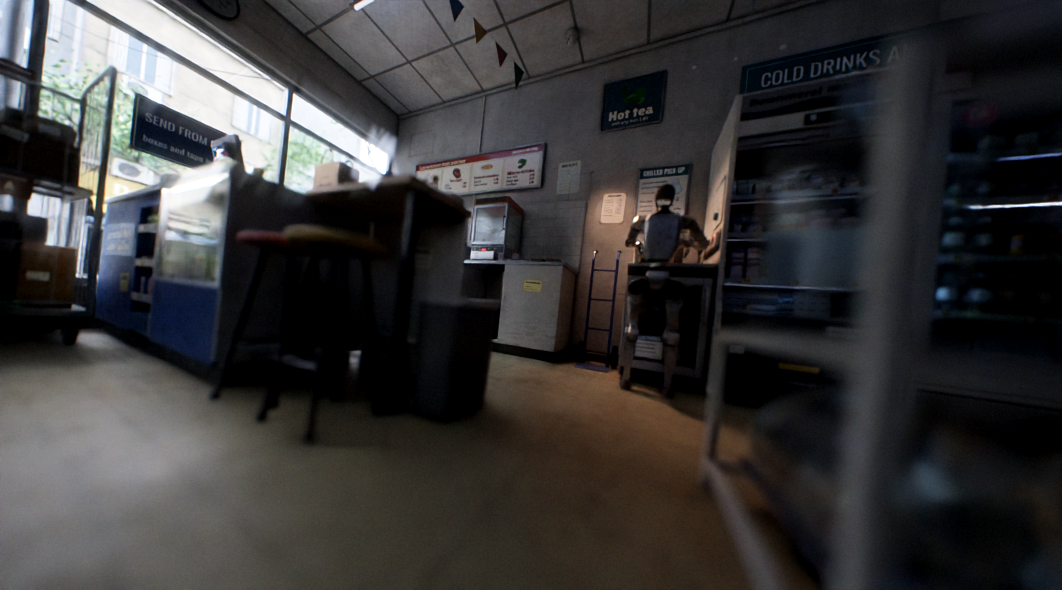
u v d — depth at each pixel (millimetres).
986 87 244
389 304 1524
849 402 425
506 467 746
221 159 1266
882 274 251
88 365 1186
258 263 1027
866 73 1469
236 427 809
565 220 2841
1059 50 229
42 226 1504
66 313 1417
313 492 583
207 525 480
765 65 2197
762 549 446
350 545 470
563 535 537
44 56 1691
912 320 241
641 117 2573
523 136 3100
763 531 603
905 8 1892
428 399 1008
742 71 2260
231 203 1071
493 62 2926
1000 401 1246
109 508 494
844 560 260
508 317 2499
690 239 1726
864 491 248
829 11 2056
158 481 569
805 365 1504
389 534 499
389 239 1548
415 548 476
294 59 2782
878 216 261
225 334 1090
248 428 810
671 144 2463
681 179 2410
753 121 1666
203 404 933
